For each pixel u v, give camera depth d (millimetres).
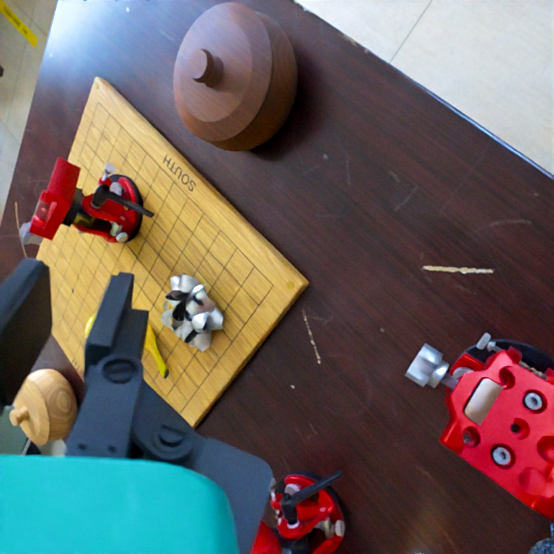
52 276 656
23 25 1924
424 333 354
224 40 345
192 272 476
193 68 341
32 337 120
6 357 102
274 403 458
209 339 457
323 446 429
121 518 62
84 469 68
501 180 306
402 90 336
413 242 349
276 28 348
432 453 364
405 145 341
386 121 347
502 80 895
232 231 435
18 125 2075
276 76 342
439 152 327
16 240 746
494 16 886
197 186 454
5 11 1998
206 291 468
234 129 360
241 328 446
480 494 345
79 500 63
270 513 485
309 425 435
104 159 540
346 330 396
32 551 54
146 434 90
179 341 506
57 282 650
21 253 742
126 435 83
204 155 465
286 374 443
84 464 69
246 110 348
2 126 2170
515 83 882
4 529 56
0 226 775
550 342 302
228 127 361
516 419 250
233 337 455
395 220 355
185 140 478
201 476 75
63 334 662
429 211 338
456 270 332
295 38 383
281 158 409
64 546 56
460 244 328
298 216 408
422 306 352
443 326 344
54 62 604
